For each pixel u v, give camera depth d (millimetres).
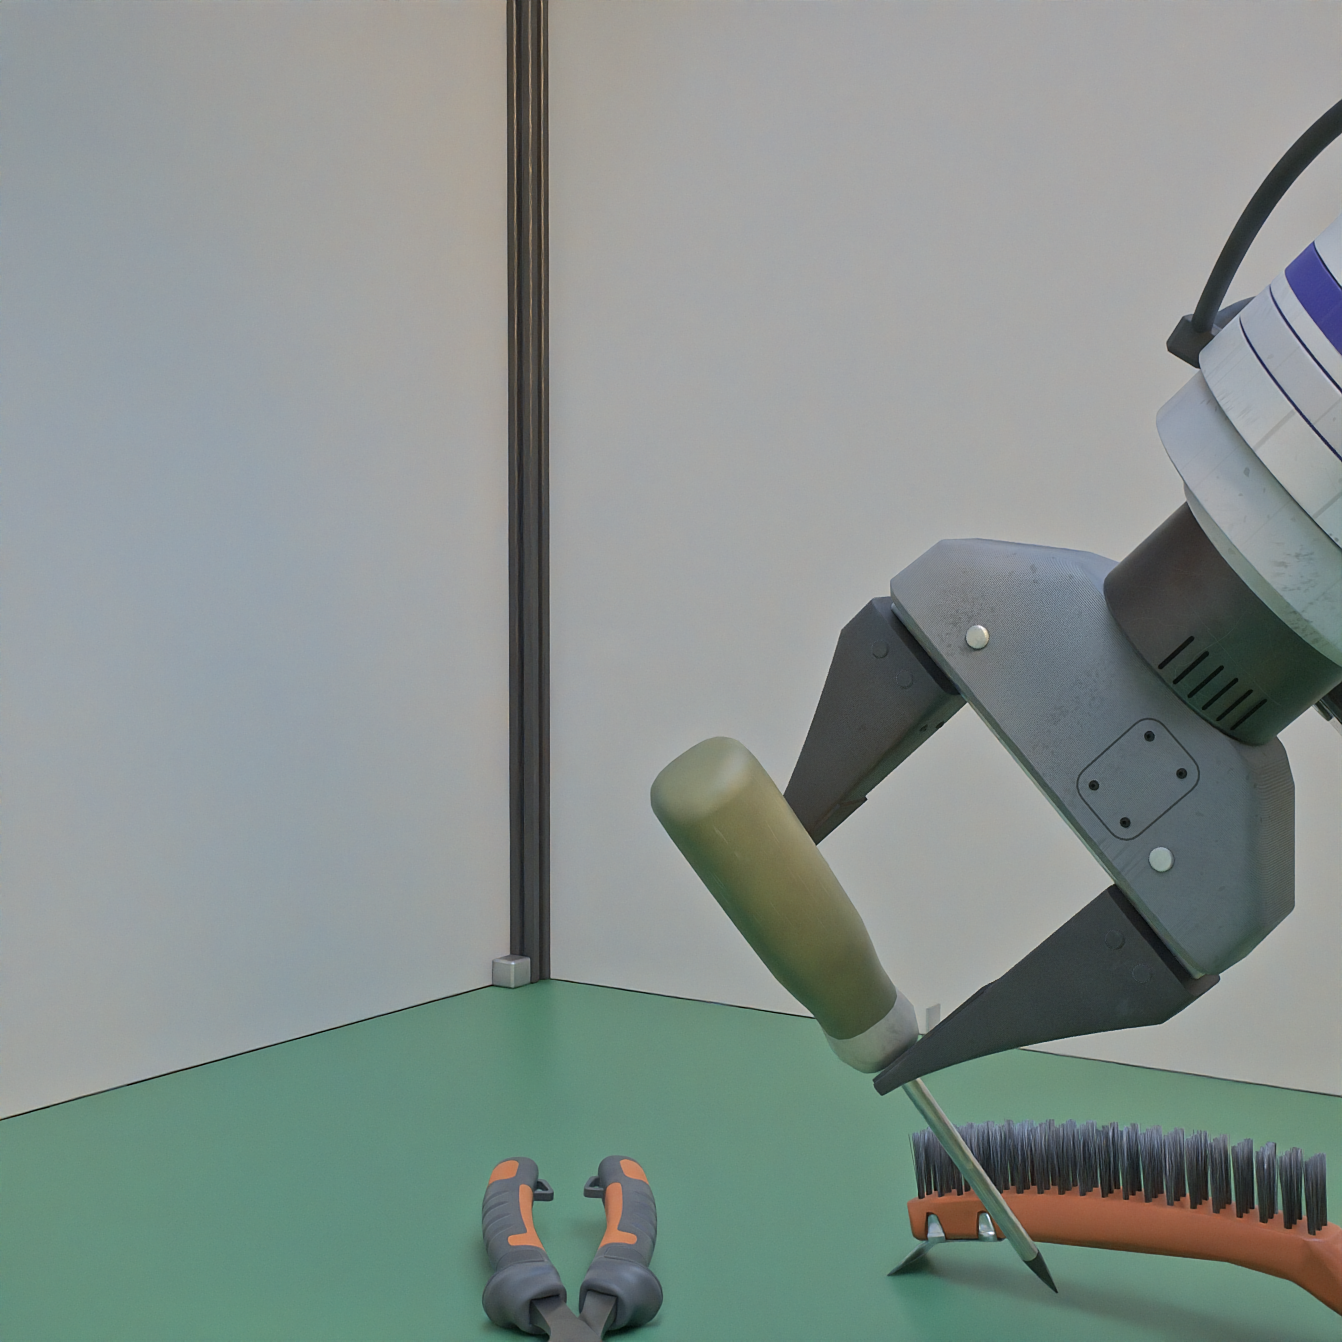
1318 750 1005
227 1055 1086
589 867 1273
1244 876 445
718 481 1199
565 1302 694
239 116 1062
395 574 1182
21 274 951
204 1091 1015
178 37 1025
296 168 1099
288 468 1104
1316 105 986
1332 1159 902
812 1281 746
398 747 1191
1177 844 451
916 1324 703
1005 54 1078
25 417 956
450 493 1221
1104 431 1059
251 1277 749
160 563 1030
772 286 1170
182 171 1031
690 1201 840
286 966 1120
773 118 1162
